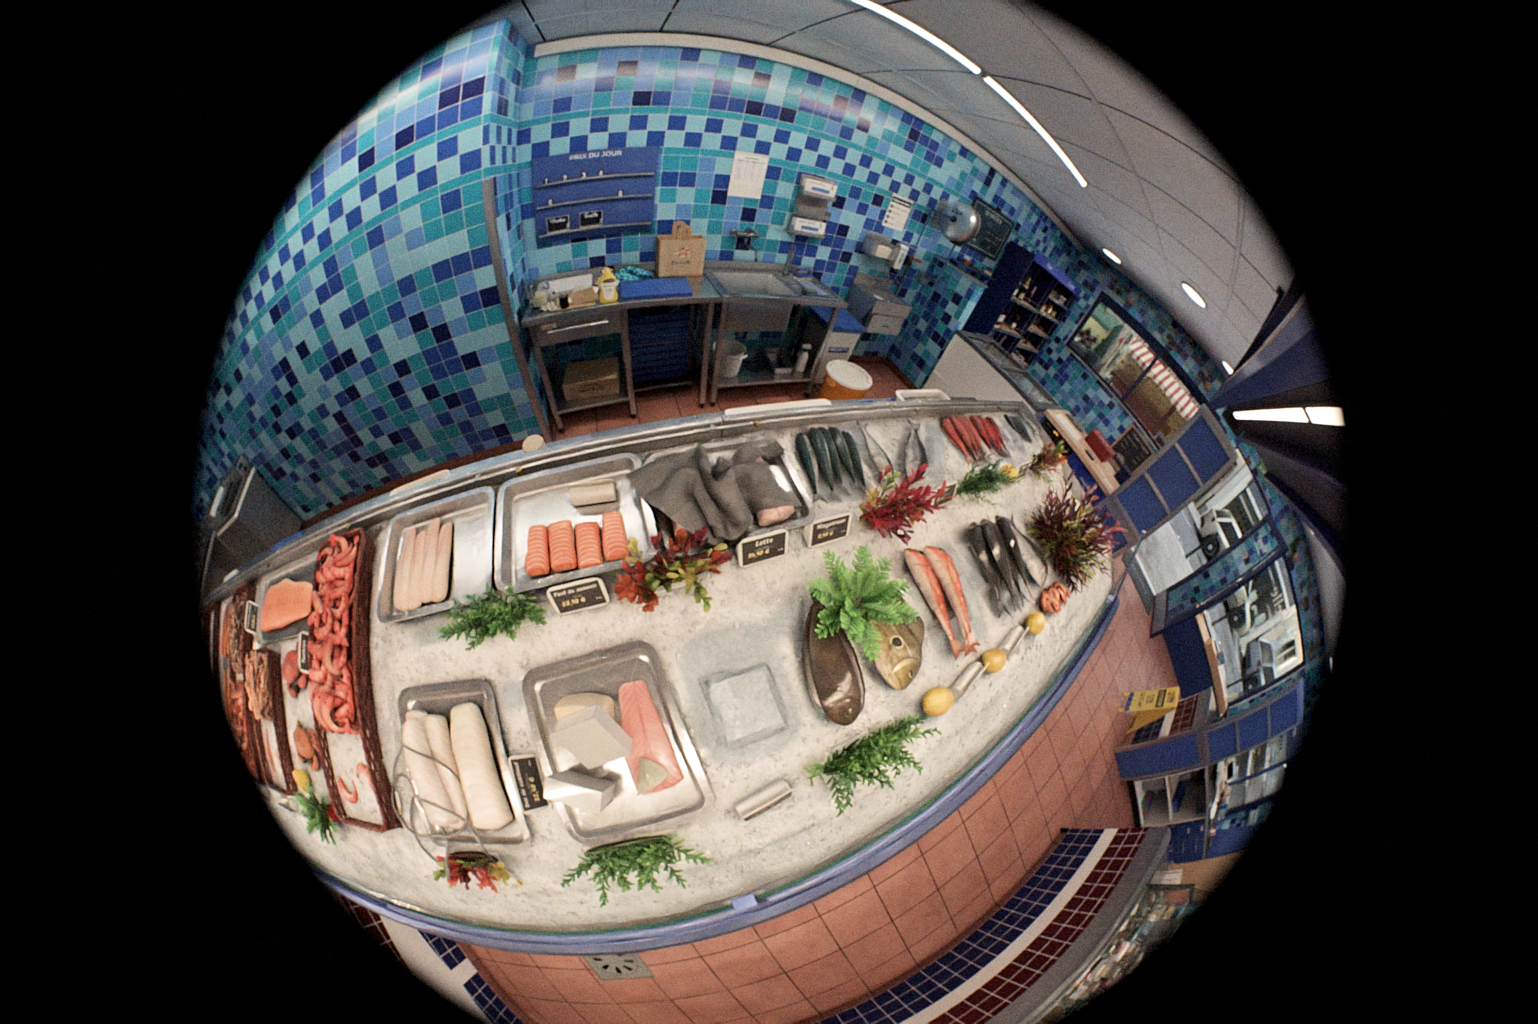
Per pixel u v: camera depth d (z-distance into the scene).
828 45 0.508
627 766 0.431
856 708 0.537
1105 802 1.149
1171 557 3.256
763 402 2.534
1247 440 0.327
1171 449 1.058
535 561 0.524
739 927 0.330
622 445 0.688
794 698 0.561
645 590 0.546
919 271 2.403
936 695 0.557
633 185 1.225
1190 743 0.738
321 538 0.357
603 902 0.245
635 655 0.542
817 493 0.774
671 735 0.483
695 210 1.518
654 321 2.110
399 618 0.374
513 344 1.298
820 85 0.882
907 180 1.594
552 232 1.235
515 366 1.404
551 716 0.446
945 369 2.684
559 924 0.236
